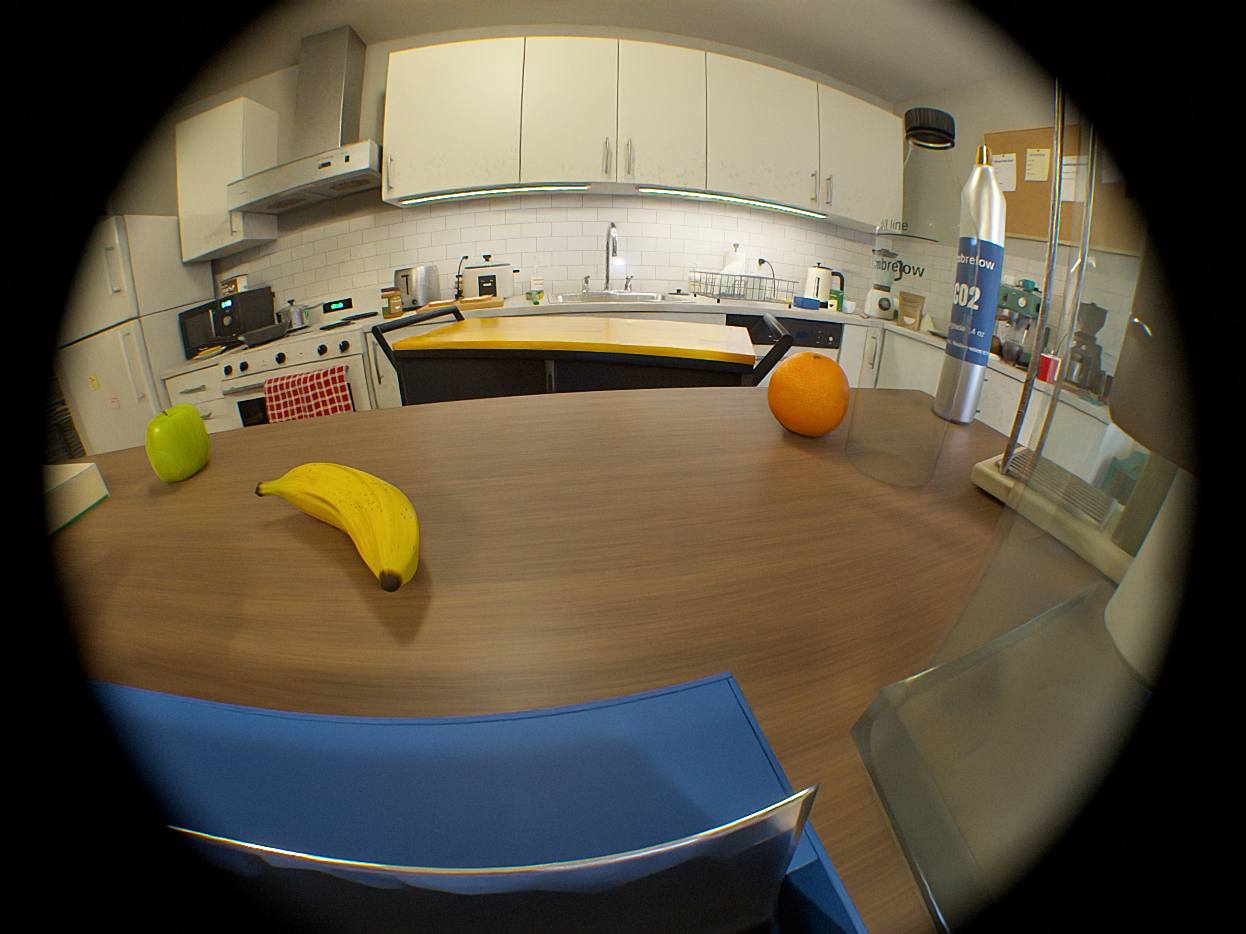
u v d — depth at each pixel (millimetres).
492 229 1772
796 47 1328
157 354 1079
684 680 145
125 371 958
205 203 1042
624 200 1821
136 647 104
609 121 1365
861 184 1625
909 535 221
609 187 1613
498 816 60
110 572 139
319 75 996
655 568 204
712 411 407
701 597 185
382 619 163
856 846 77
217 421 1299
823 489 273
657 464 304
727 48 1451
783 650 155
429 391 925
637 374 798
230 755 53
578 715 83
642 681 145
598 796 66
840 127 1466
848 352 1747
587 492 268
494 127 1293
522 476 285
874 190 1646
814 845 52
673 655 156
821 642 157
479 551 212
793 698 133
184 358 1277
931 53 979
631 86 1295
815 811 91
